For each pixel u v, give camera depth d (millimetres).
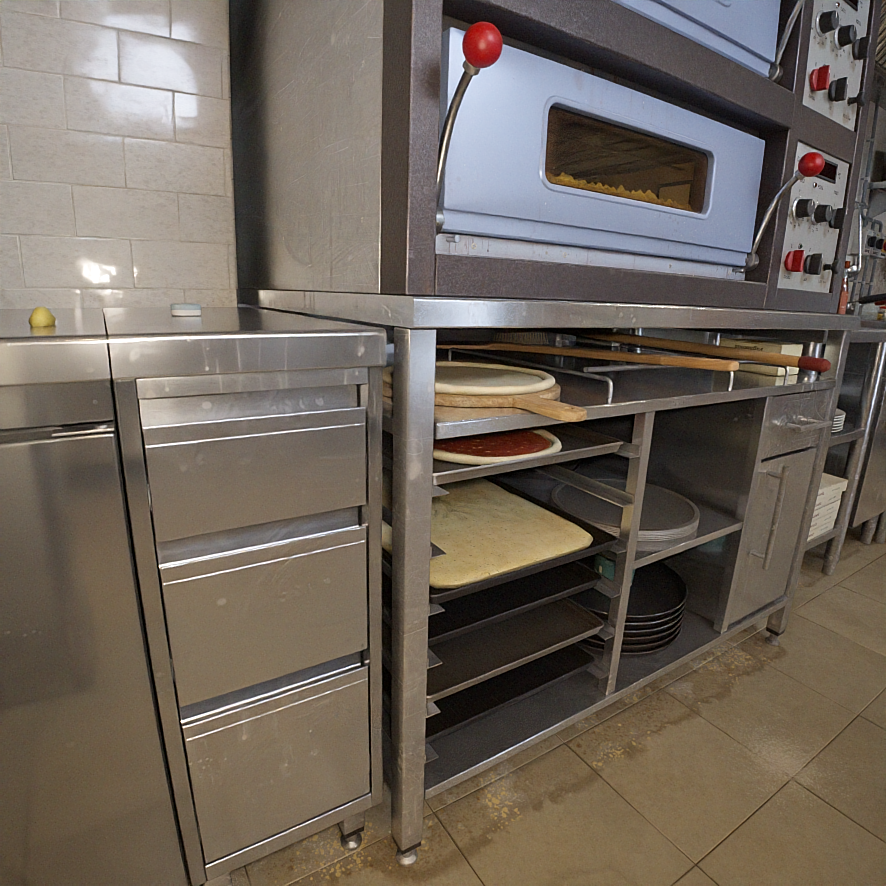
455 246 751
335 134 801
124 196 1097
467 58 583
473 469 785
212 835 708
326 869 872
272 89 1033
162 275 1171
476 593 1000
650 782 1059
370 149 710
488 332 1886
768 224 1082
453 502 1138
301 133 921
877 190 2770
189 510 596
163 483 575
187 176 1150
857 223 2799
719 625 1287
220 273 1234
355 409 676
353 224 780
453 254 699
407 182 640
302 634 710
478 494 1188
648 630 1159
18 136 977
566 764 1102
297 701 731
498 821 971
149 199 1122
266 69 1055
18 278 1033
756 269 1115
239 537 662
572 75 760
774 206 1050
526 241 826
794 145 1043
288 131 977
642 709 1260
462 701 977
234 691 707
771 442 1198
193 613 625
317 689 744
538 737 974
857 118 1166
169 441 569
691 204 1012
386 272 709
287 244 1045
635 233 901
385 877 863
